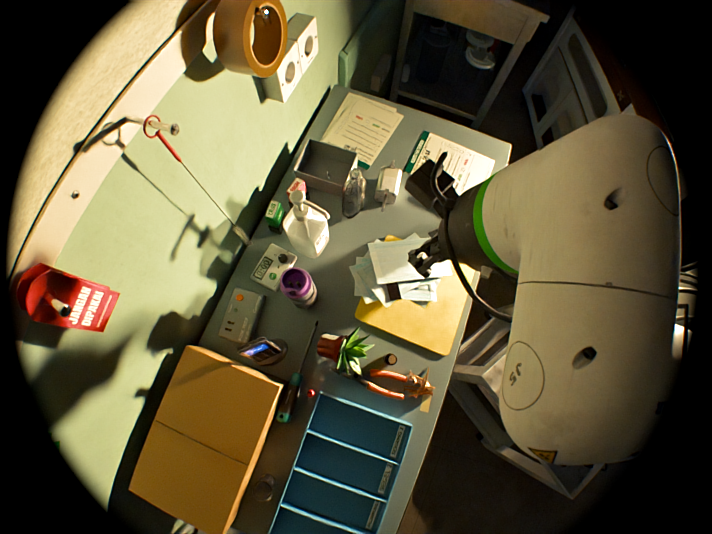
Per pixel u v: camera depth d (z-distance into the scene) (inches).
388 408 24.02
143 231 15.51
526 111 72.77
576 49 53.91
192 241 20.26
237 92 18.63
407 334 25.55
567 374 5.99
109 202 12.72
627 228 5.72
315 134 31.21
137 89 11.50
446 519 47.64
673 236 5.55
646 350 5.32
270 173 27.94
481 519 47.59
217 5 13.38
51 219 9.92
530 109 68.52
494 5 39.61
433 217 28.84
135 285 16.29
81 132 10.08
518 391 6.95
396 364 25.00
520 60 78.40
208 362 21.51
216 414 20.52
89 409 15.15
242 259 27.23
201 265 22.44
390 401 24.18
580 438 5.62
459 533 46.90
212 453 19.75
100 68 9.59
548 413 6.10
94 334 14.29
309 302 23.53
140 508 23.82
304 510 21.27
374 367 24.90
